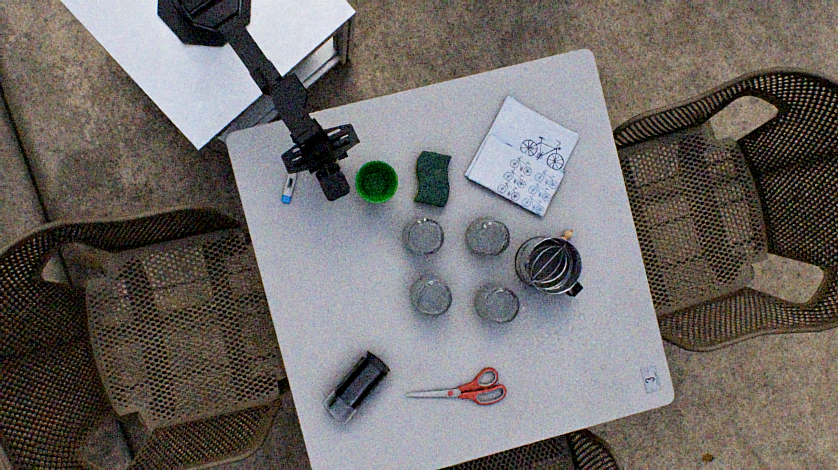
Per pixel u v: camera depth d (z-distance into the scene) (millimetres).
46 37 2359
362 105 1721
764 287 2602
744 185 2116
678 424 2584
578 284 1678
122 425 2414
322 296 1723
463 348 1756
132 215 1760
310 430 1727
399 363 1743
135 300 1975
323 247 1720
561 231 1772
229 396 2438
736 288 2120
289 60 1878
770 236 2112
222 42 1853
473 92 1744
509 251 1761
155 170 2399
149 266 1968
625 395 1796
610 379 1791
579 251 1777
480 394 1763
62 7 2361
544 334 1773
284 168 1708
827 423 2635
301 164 1597
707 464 2597
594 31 2523
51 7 2358
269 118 2293
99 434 2403
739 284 2121
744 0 2570
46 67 2361
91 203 2383
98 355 1960
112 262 1958
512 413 1771
